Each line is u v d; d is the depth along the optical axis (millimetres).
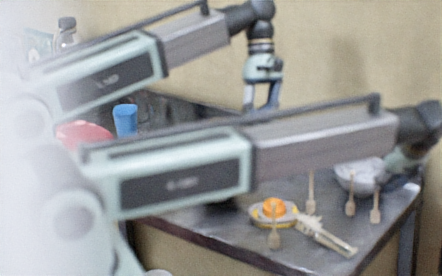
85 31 2257
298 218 1599
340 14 1718
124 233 2458
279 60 1479
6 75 89
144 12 2081
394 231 1639
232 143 1104
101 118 2182
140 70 1390
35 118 94
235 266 2275
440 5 1568
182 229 1648
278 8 1812
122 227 2452
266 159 1136
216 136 1119
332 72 1793
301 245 1556
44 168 98
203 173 1083
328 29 1752
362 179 1768
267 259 1526
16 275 98
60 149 1058
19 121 92
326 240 1563
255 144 1105
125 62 1366
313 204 1655
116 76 1365
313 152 1172
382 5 1647
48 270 103
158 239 2446
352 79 1767
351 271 1471
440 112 1283
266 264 1533
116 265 1093
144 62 1389
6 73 89
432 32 1603
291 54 1843
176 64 1443
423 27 1610
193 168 1071
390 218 1635
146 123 2137
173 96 2108
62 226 103
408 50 1652
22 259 98
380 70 1713
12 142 92
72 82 1318
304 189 1764
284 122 1199
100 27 2211
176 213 1690
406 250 1808
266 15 1525
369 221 1628
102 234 996
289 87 1886
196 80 2066
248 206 1705
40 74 93
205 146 1092
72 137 2032
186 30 1429
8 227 95
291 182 1796
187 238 1650
